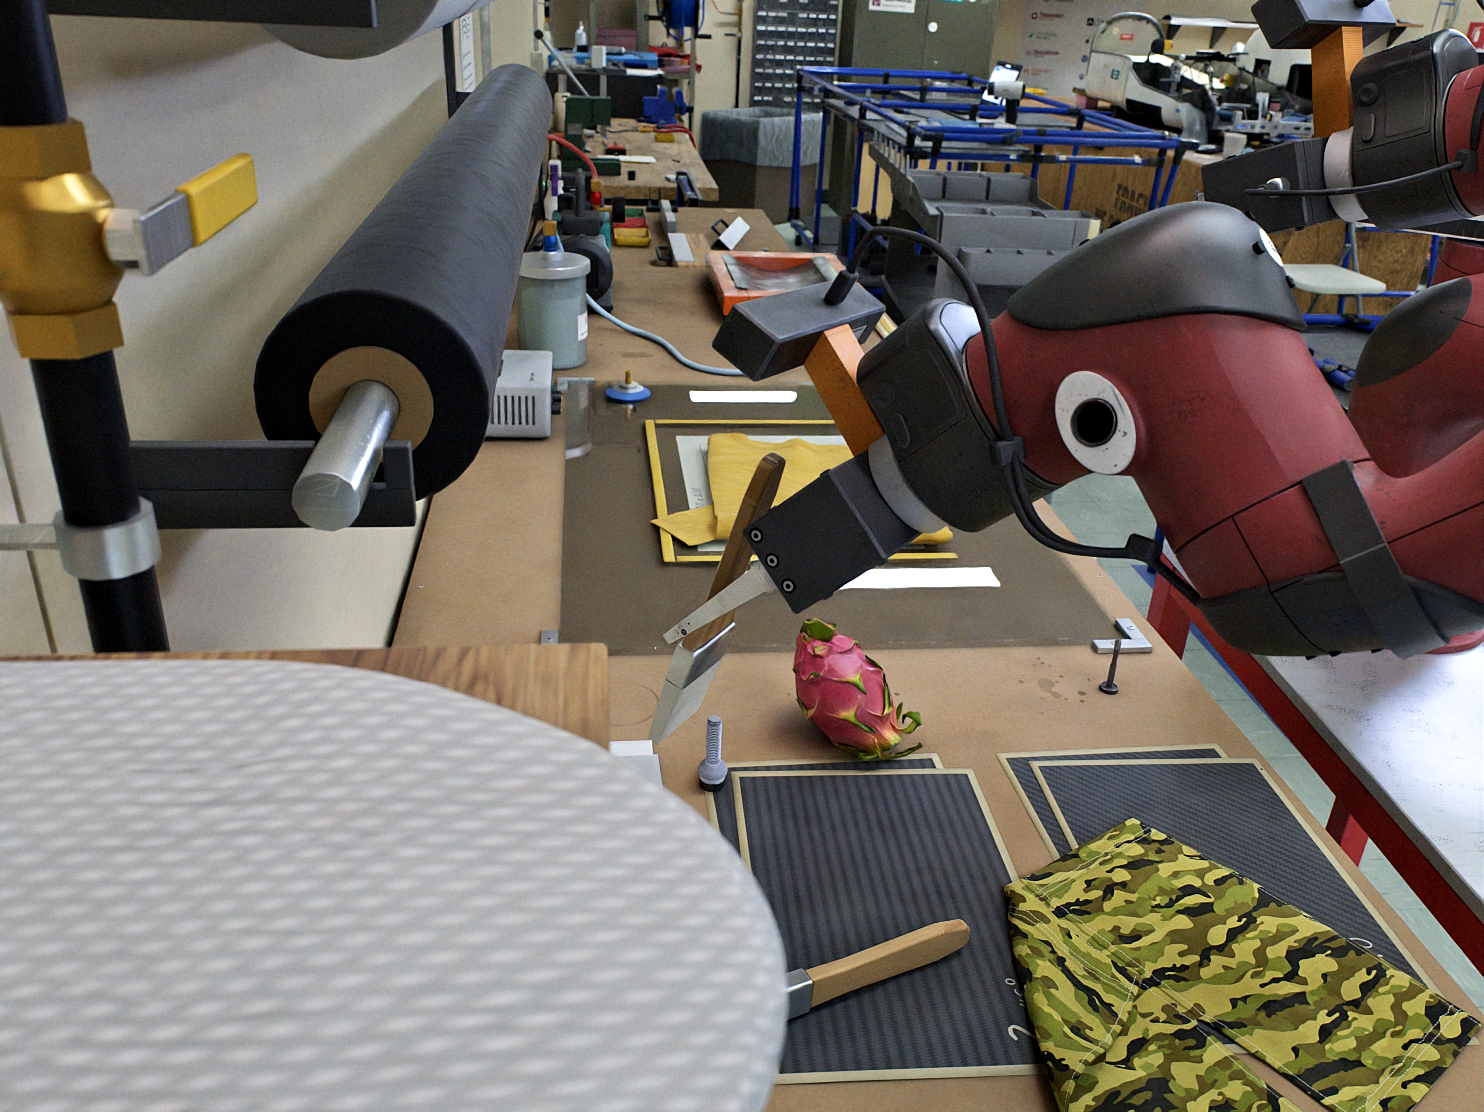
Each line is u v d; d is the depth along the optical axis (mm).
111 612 364
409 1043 193
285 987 201
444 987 203
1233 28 8312
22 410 415
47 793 242
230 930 212
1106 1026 734
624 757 969
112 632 367
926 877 860
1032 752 1007
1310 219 726
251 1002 198
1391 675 1169
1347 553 438
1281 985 779
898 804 934
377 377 530
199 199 358
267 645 726
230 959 206
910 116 5552
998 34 8143
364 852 233
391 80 1217
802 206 7847
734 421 1683
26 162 304
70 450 340
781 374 1917
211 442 472
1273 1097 701
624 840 242
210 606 618
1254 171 739
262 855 230
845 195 7983
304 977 203
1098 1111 686
